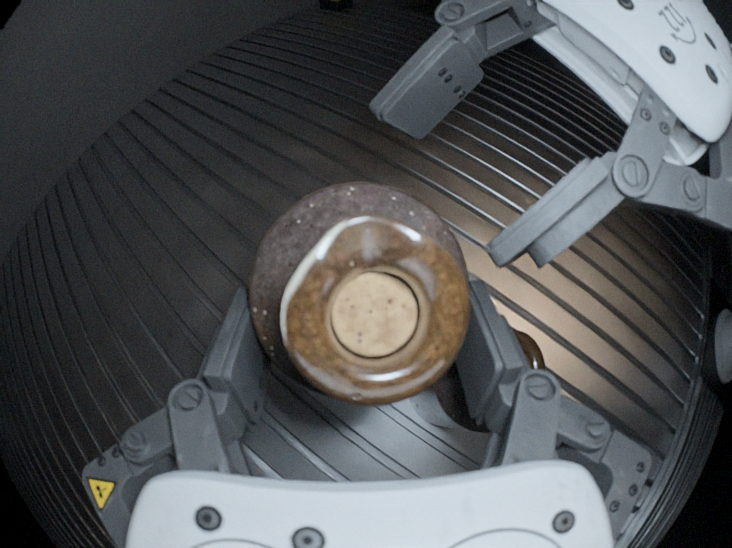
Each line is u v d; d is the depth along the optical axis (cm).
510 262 9.0
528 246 8.0
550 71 54.6
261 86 50.0
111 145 48.0
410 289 7.3
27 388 24.8
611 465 5.0
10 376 24.4
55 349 28.9
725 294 25.7
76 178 43.0
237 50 59.0
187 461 5.4
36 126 40.2
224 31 71.2
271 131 43.7
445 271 6.1
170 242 35.3
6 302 31.0
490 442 7.8
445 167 40.4
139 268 35.0
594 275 32.1
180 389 7.2
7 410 21.0
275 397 27.2
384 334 7.0
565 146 42.4
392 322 7.0
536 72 53.6
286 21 66.1
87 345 28.8
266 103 49.1
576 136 43.9
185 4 55.1
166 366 28.3
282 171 39.7
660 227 35.3
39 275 33.4
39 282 32.8
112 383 27.2
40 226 38.3
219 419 7.2
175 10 54.3
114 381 28.1
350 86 48.6
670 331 28.0
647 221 36.1
